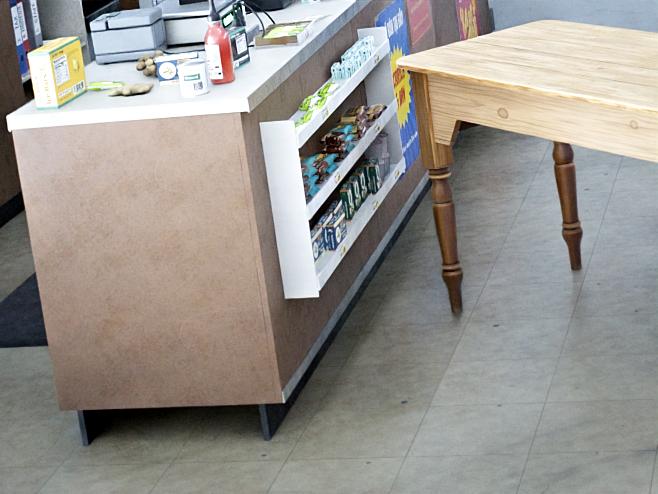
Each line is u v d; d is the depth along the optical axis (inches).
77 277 190.10
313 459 182.56
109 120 185.81
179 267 187.16
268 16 211.76
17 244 271.68
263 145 188.19
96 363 191.53
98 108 186.26
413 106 256.37
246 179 183.55
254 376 187.55
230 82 189.87
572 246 226.10
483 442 181.01
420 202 264.42
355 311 223.18
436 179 214.40
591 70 195.87
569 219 225.38
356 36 229.39
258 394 187.84
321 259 198.16
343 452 183.22
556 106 192.43
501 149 286.79
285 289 190.72
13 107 285.33
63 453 192.62
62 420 201.65
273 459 183.87
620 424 180.77
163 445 191.09
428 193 268.51
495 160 281.04
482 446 180.13
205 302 187.23
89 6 338.02
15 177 283.80
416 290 227.64
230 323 187.03
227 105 182.49
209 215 185.26
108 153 186.55
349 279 216.05
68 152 187.58
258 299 185.78
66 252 189.84
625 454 174.00
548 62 202.43
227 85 188.64
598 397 187.93
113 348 190.72
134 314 189.39
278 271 189.72
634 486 167.21
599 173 266.60
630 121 182.81
